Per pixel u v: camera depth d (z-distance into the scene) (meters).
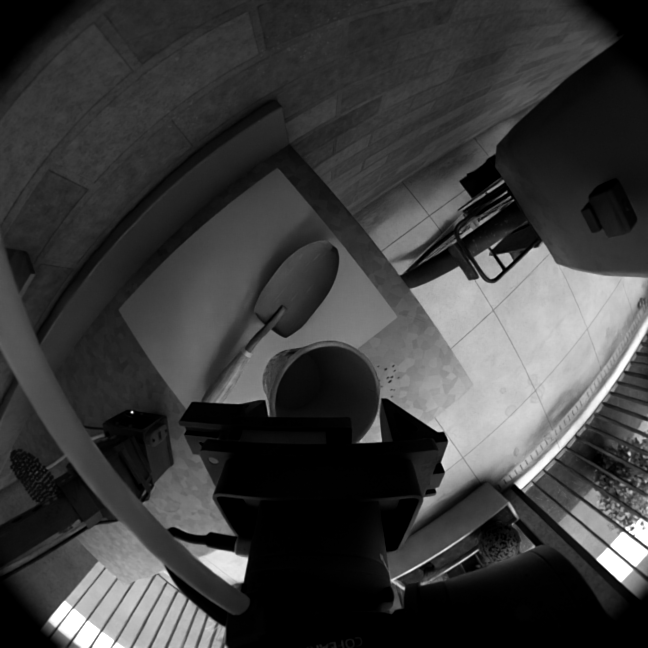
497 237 0.553
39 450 0.384
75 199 0.195
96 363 0.376
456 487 1.294
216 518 0.397
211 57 0.168
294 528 0.076
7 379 0.276
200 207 0.357
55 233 0.204
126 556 0.404
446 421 1.264
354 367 0.195
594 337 1.262
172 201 0.299
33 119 0.098
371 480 0.091
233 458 0.101
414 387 0.388
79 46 0.082
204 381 0.379
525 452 1.294
